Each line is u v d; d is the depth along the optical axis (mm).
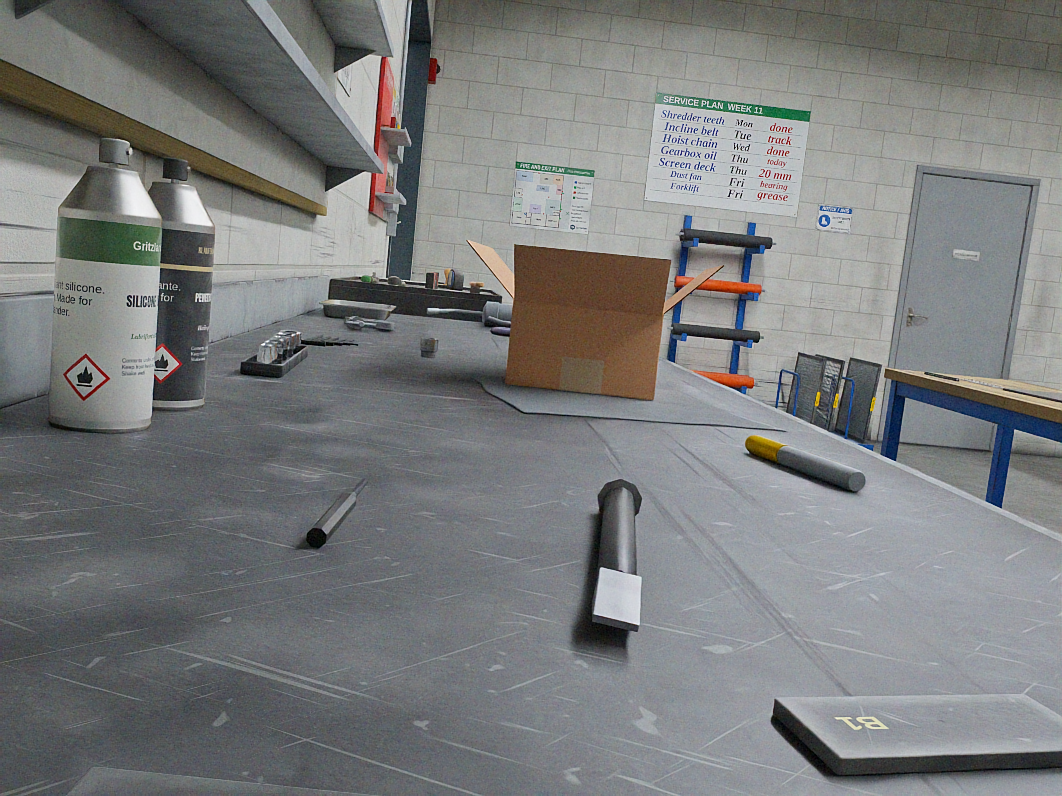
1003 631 434
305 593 390
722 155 7370
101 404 653
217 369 1045
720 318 7533
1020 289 7675
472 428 833
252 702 292
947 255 7611
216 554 427
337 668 323
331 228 2522
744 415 1121
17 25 652
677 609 418
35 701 279
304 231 2089
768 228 7473
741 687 341
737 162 7385
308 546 452
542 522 541
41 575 380
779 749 297
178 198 757
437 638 357
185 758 257
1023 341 7746
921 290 7630
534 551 483
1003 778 294
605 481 670
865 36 7344
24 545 413
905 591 480
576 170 7301
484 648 353
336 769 259
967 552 574
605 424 937
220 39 928
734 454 840
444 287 3260
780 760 290
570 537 516
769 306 7551
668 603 424
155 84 946
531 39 7159
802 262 7527
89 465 564
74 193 645
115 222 640
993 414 3267
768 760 290
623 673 343
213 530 462
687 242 7252
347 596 392
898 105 7430
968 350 7722
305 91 1180
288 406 849
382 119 3494
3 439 607
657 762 281
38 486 507
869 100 7408
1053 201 7619
